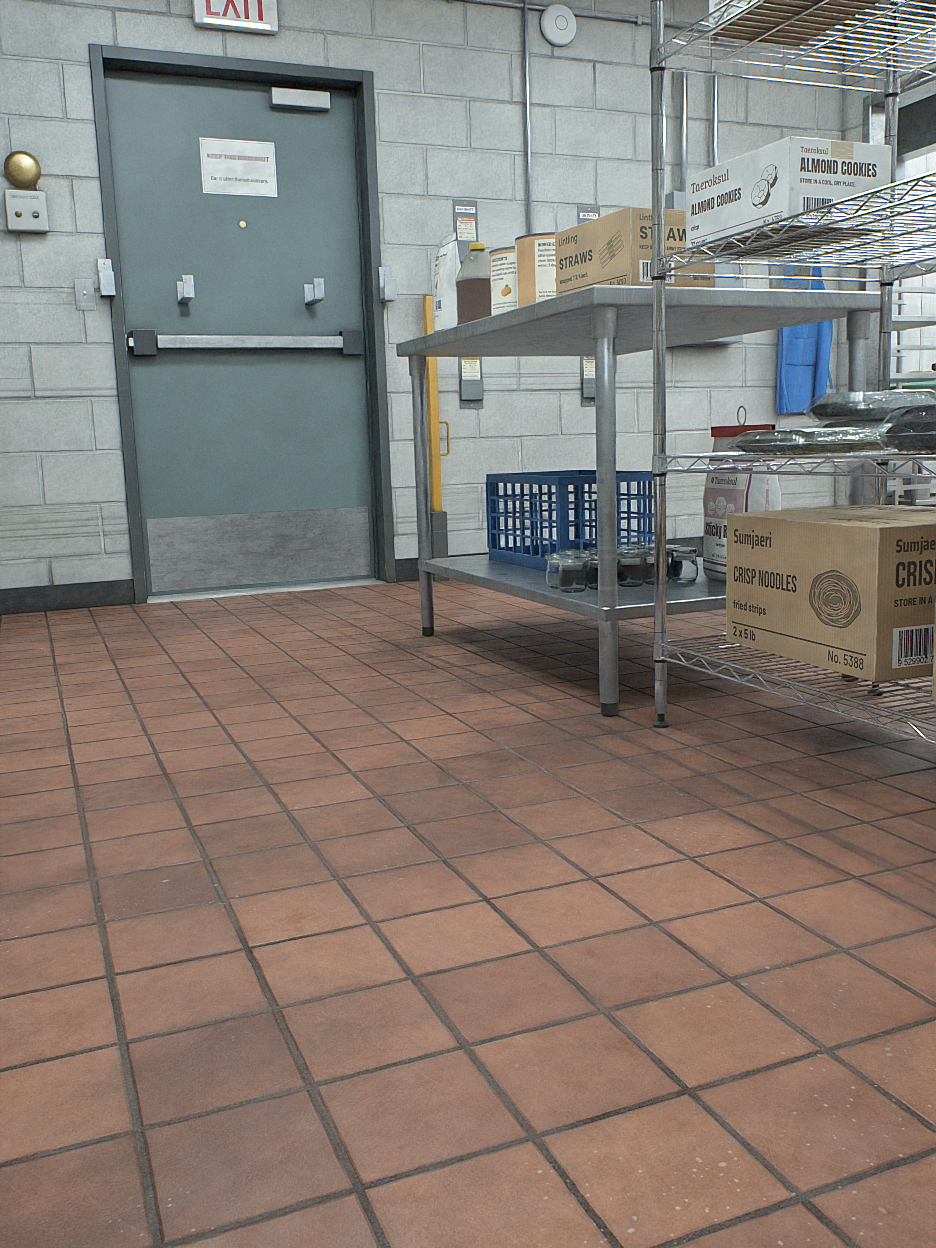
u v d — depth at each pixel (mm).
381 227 4560
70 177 4090
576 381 4998
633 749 2116
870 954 1261
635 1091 1013
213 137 4355
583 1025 1130
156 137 4276
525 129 4740
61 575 4272
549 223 4842
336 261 4608
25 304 4092
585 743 2169
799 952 1272
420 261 4643
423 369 3288
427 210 4624
